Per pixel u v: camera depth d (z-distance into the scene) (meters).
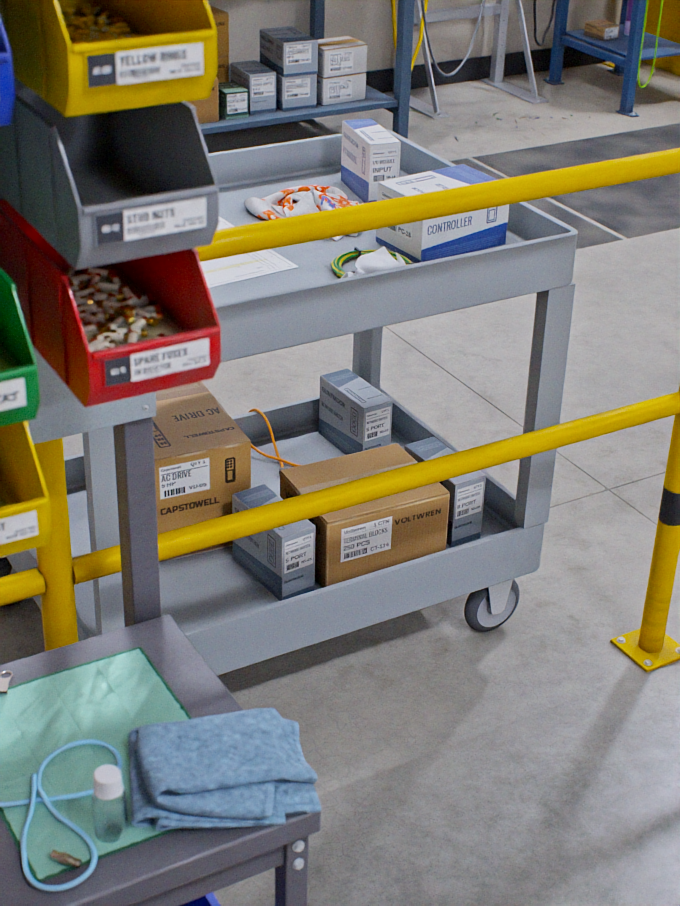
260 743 1.679
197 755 1.658
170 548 2.089
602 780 2.497
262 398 3.683
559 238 2.413
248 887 2.266
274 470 2.983
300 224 1.957
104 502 2.191
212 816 1.595
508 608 2.851
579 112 5.919
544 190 2.139
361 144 2.680
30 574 2.002
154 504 1.872
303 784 1.662
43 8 1.268
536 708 2.659
